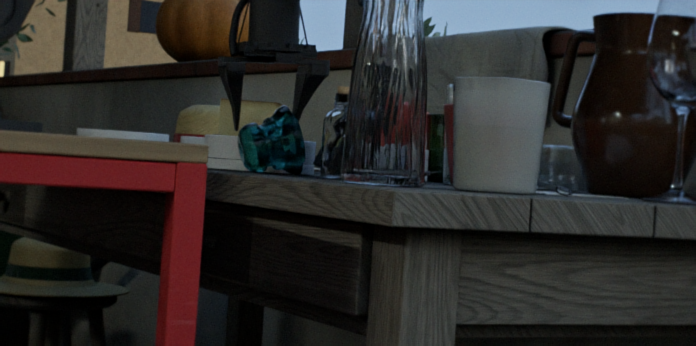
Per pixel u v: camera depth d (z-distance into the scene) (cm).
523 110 126.2
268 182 132.9
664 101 156.7
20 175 104.1
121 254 181.3
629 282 132.5
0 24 121.5
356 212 117.4
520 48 216.5
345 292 124.3
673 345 188.6
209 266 151.4
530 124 127.0
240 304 282.0
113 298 292.1
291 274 133.9
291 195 128.4
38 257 286.2
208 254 151.9
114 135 198.2
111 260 184.6
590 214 122.5
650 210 126.0
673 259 135.2
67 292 281.0
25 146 104.1
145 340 361.9
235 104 152.2
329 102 280.3
